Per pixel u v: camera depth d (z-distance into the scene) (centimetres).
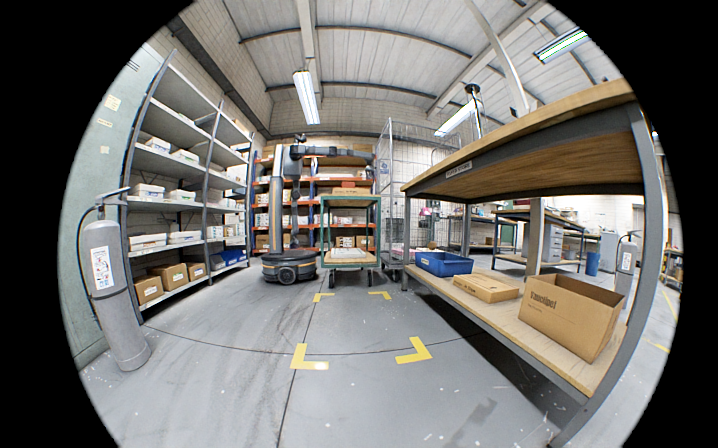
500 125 327.5
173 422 16.9
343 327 90.8
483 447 23.8
